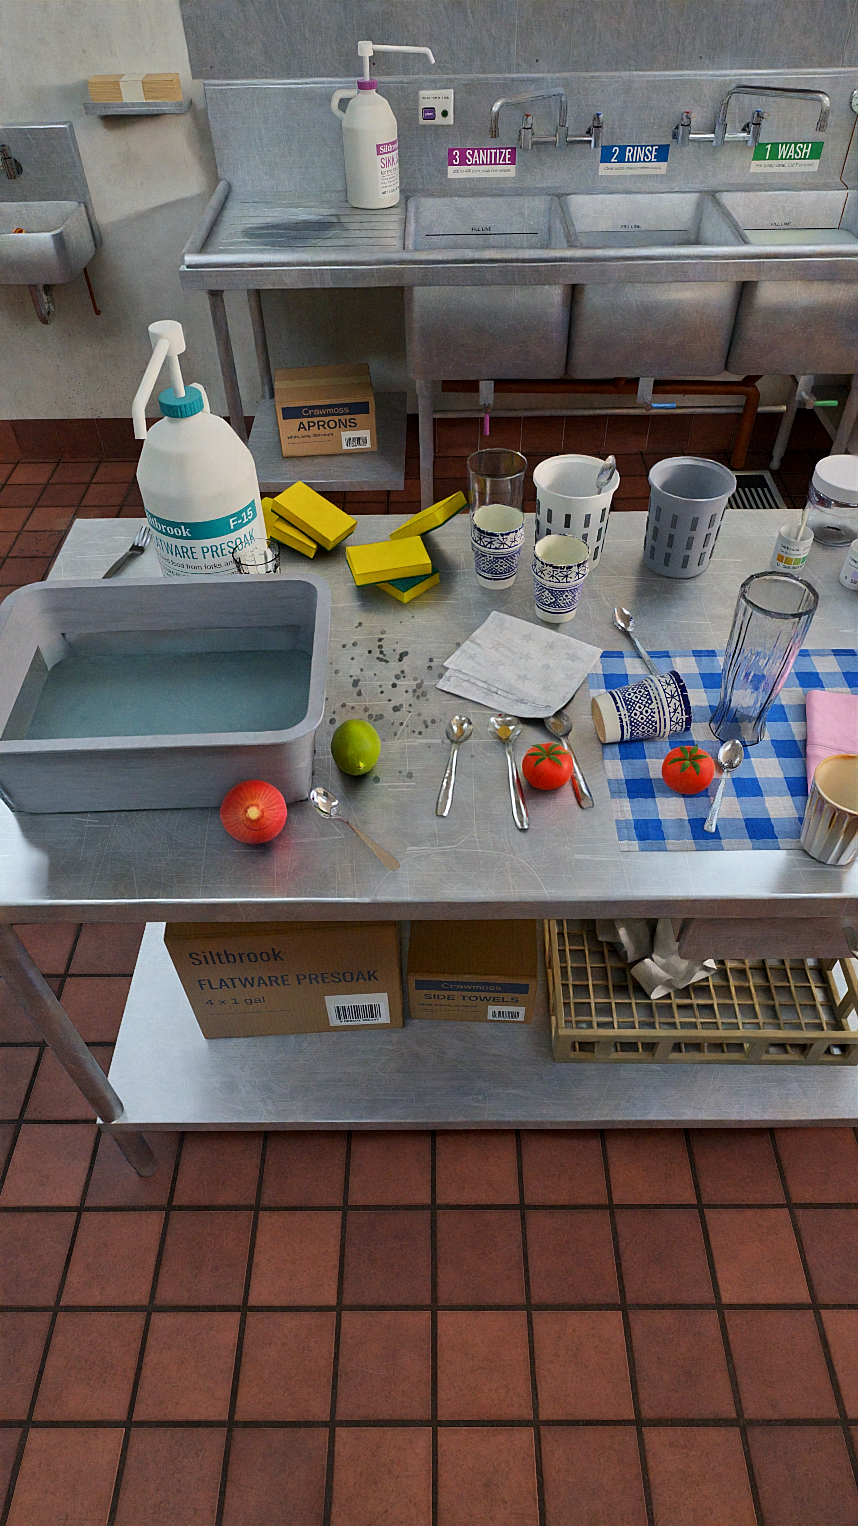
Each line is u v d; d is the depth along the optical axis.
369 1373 1.436
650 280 2.334
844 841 0.944
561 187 2.755
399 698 1.173
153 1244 1.568
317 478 2.801
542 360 2.540
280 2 2.476
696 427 3.352
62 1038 1.260
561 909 0.972
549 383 2.982
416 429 3.358
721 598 1.306
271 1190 1.626
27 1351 1.464
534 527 1.439
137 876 0.986
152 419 3.330
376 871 0.986
